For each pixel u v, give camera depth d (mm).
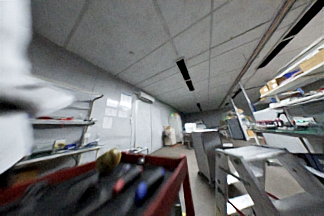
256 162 687
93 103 1937
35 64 1386
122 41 1716
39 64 1423
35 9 1195
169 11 1341
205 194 1109
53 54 1596
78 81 1843
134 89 3407
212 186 1212
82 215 143
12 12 83
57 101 107
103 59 2085
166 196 155
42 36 1512
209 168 1290
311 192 448
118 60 2153
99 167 304
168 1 1234
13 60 92
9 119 112
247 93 5571
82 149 1115
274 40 1998
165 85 3594
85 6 1208
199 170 1595
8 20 81
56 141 1348
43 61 1469
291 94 2075
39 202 203
